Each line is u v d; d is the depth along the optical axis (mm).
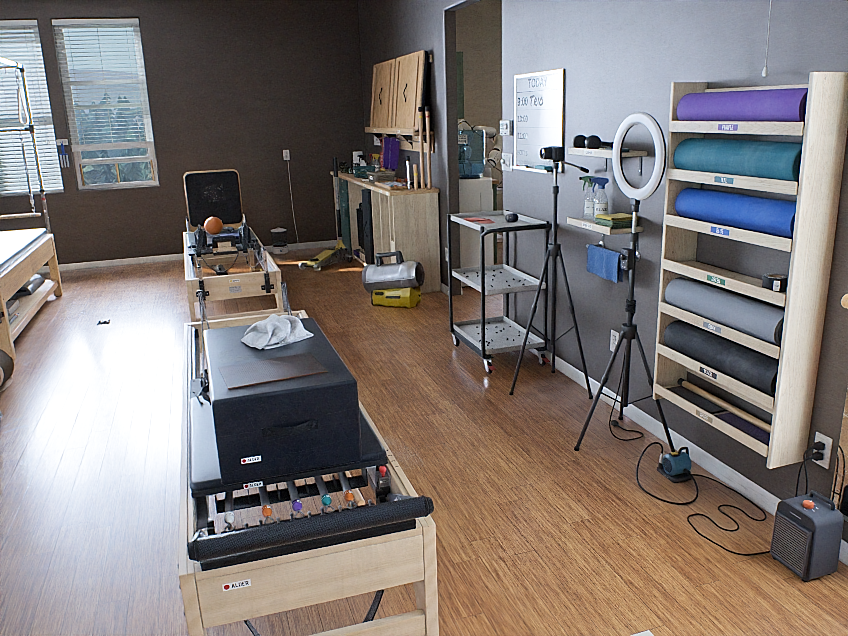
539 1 3992
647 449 3247
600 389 3209
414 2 6092
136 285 6919
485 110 8765
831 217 2262
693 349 2796
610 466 3107
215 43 7649
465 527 2691
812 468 2488
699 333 2809
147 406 3946
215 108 7821
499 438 3415
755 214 2433
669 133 2787
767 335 2409
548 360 4296
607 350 3738
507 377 4191
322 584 1846
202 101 7761
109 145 7648
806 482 2401
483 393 3967
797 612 2158
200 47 7614
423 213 6038
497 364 4412
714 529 2610
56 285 6495
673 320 3016
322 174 8365
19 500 2981
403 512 1721
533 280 4374
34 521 2818
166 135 7739
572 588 2321
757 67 2518
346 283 6680
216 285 5022
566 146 3900
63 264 7751
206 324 3888
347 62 8121
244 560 1746
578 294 3966
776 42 2421
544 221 4151
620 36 3294
